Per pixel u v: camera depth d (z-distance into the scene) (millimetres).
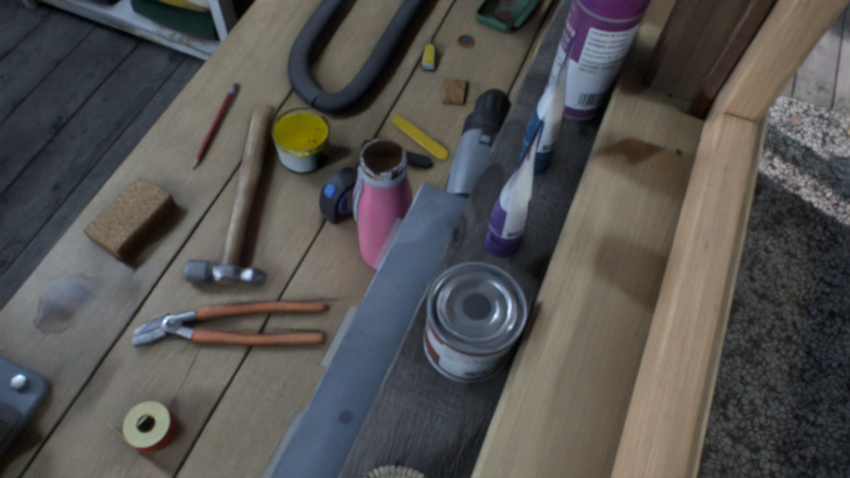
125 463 757
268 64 1072
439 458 490
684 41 546
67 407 787
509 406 451
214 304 859
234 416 788
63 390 796
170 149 981
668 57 565
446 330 470
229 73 1060
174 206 926
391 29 1092
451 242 583
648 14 651
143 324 842
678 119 585
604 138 571
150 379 807
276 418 788
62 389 797
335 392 537
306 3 1147
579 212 532
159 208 899
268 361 823
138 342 815
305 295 870
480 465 433
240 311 842
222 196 943
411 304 578
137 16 2212
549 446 439
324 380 542
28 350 820
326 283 880
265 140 973
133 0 2168
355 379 543
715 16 517
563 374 464
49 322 839
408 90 1055
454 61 1090
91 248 894
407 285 587
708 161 505
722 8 509
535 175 623
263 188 952
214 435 776
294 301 865
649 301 495
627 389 460
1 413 733
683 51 554
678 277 454
